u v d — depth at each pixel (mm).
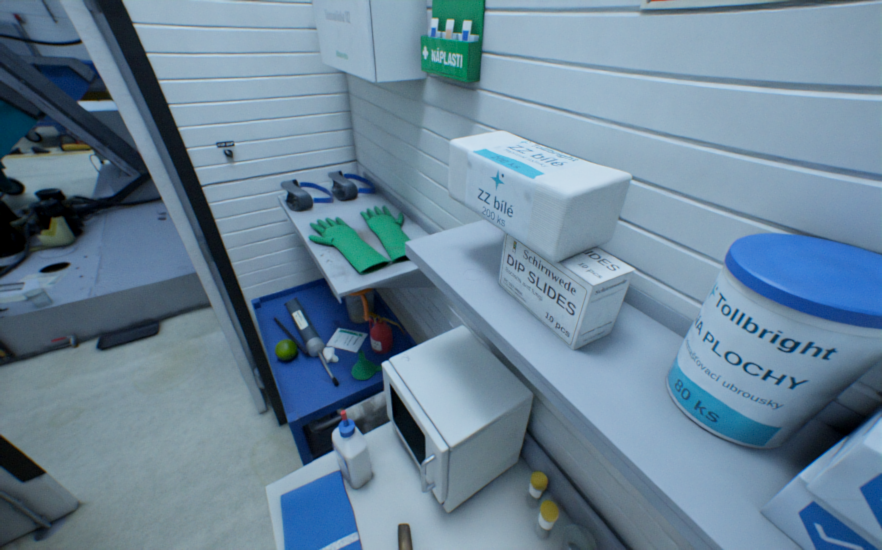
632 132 513
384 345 1299
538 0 582
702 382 402
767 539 341
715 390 391
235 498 1752
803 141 380
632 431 415
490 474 898
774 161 402
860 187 360
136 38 1045
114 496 1778
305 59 1259
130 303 2558
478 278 645
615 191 468
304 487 907
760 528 347
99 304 2474
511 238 565
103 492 1794
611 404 442
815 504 317
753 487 373
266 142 1319
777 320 328
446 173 952
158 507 1733
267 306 1529
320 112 1361
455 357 892
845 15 344
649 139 496
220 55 1148
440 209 1034
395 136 1150
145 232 3138
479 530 849
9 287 2290
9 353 2363
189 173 1246
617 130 530
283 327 1398
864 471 277
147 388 2245
